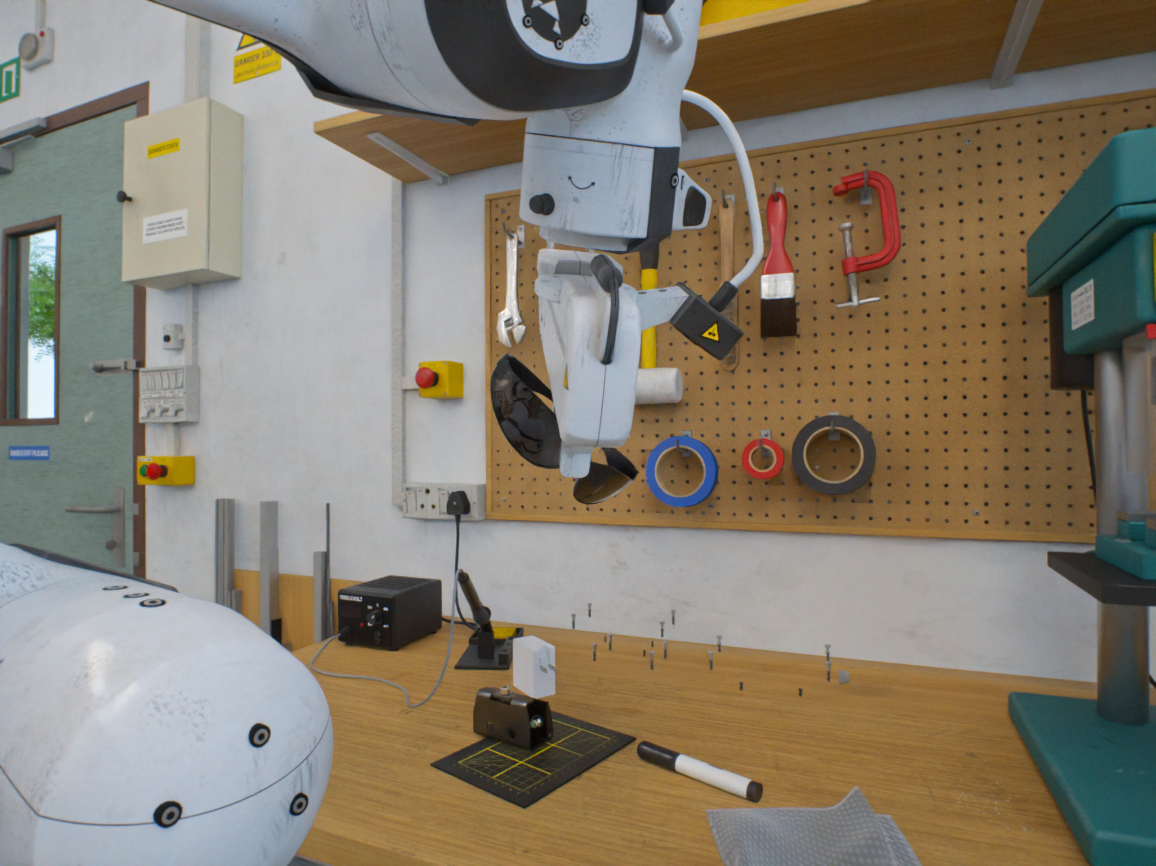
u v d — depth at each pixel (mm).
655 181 355
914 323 980
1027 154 925
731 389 1082
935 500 967
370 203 1383
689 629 1120
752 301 1070
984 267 945
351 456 1396
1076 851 521
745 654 1035
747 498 1071
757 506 1064
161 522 1623
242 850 198
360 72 321
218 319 1552
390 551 1356
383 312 1368
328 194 1427
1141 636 682
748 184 405
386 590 1086
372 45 295
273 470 1481
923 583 985
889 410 992
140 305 1655
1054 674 920
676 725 777
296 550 1453
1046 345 915
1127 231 571
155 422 1586
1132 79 889
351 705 842
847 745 719
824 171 1029
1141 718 682
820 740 733
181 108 1470
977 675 925
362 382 1387
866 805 556
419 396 1266
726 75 949
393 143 1151
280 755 210
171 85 1626
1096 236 592
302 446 1448
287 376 1467
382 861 543
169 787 185
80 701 189
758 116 1071
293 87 1470
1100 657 708
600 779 653
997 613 948
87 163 1755
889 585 1003
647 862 521
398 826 573
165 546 1616
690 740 738
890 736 739
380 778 656
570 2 271
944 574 975
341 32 307
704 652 1047
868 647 1013
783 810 590
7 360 1905
